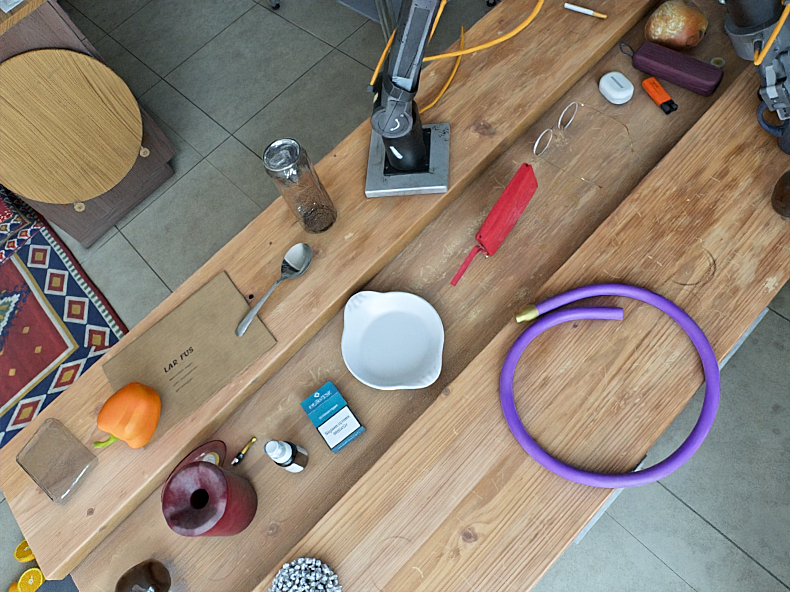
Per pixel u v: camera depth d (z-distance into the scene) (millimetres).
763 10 633
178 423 828
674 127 921
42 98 1707
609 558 1357
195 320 900
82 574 792
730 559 1302
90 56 1769
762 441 1399
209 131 2335
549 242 875
